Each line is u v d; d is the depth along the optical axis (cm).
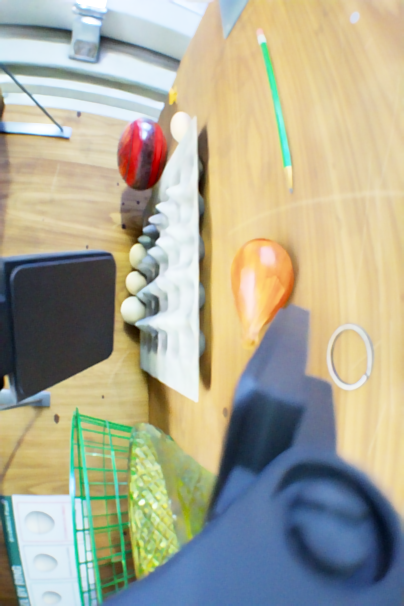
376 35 9.0
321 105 14.0
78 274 6.8
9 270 5.0
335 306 13.6
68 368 7.0
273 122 19.0
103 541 46.7
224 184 27.1
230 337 25.1
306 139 15.6
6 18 43.4
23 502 40.7
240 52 23.4
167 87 65.3
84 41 52.5
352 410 11.9
